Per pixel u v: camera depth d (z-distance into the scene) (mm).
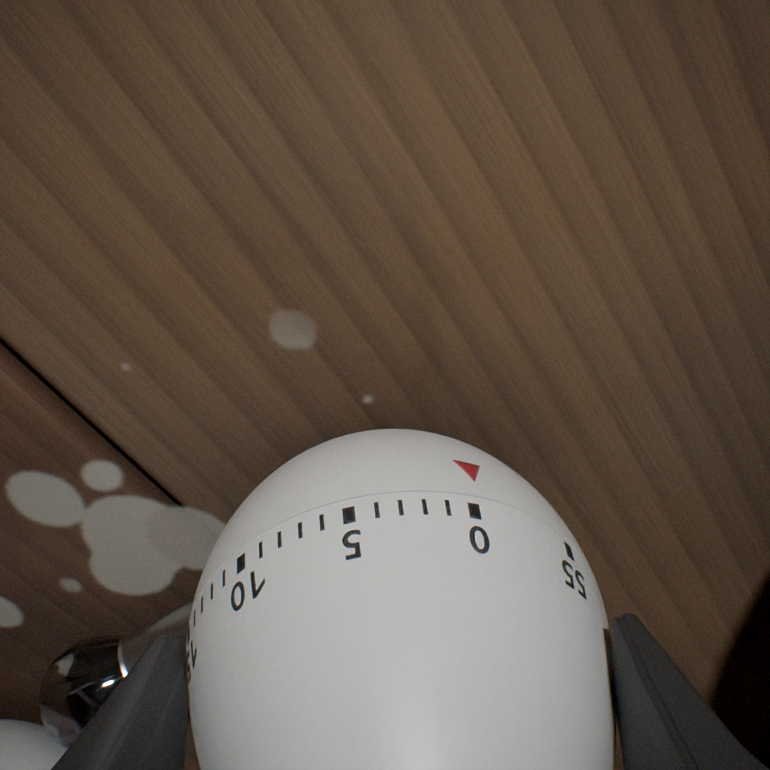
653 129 127
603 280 141
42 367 140
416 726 97
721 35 120
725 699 213
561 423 157
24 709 190
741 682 210
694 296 144
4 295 132
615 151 128
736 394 157
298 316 139
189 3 111
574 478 165
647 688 99
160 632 163
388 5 114
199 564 168
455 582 107
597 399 155
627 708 108
